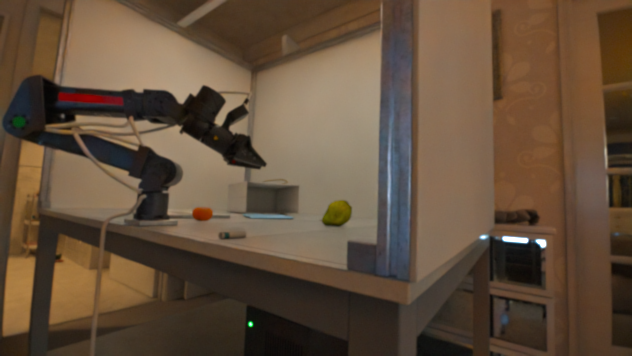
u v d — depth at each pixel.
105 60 1.237
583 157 1.382
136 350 1.101
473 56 0.569
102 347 1.110
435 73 0.283
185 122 0.604
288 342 0.803
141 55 1.359
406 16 0.245
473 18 0.584
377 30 1.419
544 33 1.452
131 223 0.566
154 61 1.409
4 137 1.555
